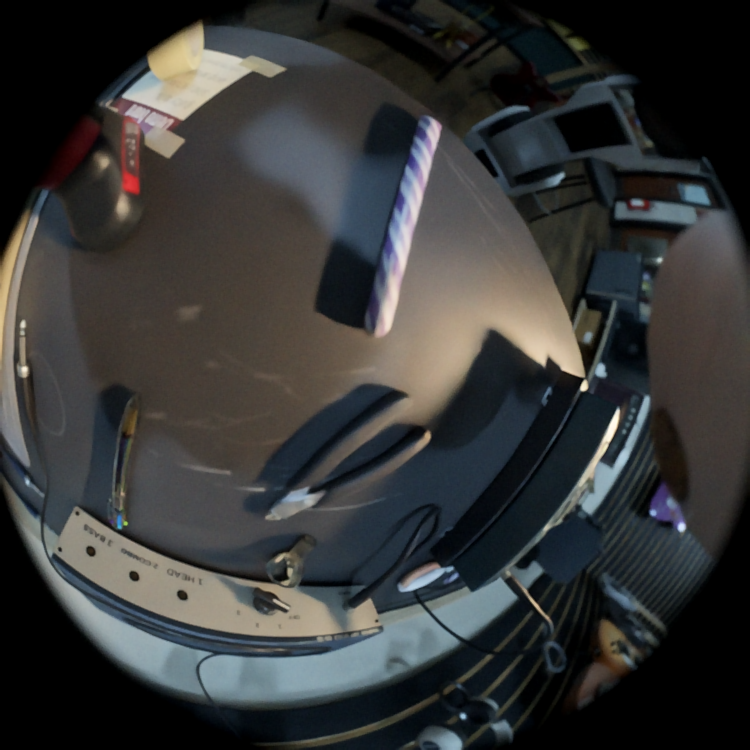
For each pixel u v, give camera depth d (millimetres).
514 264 132
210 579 106
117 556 55
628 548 611
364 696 103
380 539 178
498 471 214
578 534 475
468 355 140
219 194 64
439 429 152
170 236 61
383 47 369
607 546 765
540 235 1146
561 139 181
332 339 106
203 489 103
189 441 92
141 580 57
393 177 88
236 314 86
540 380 189
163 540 98
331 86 55
